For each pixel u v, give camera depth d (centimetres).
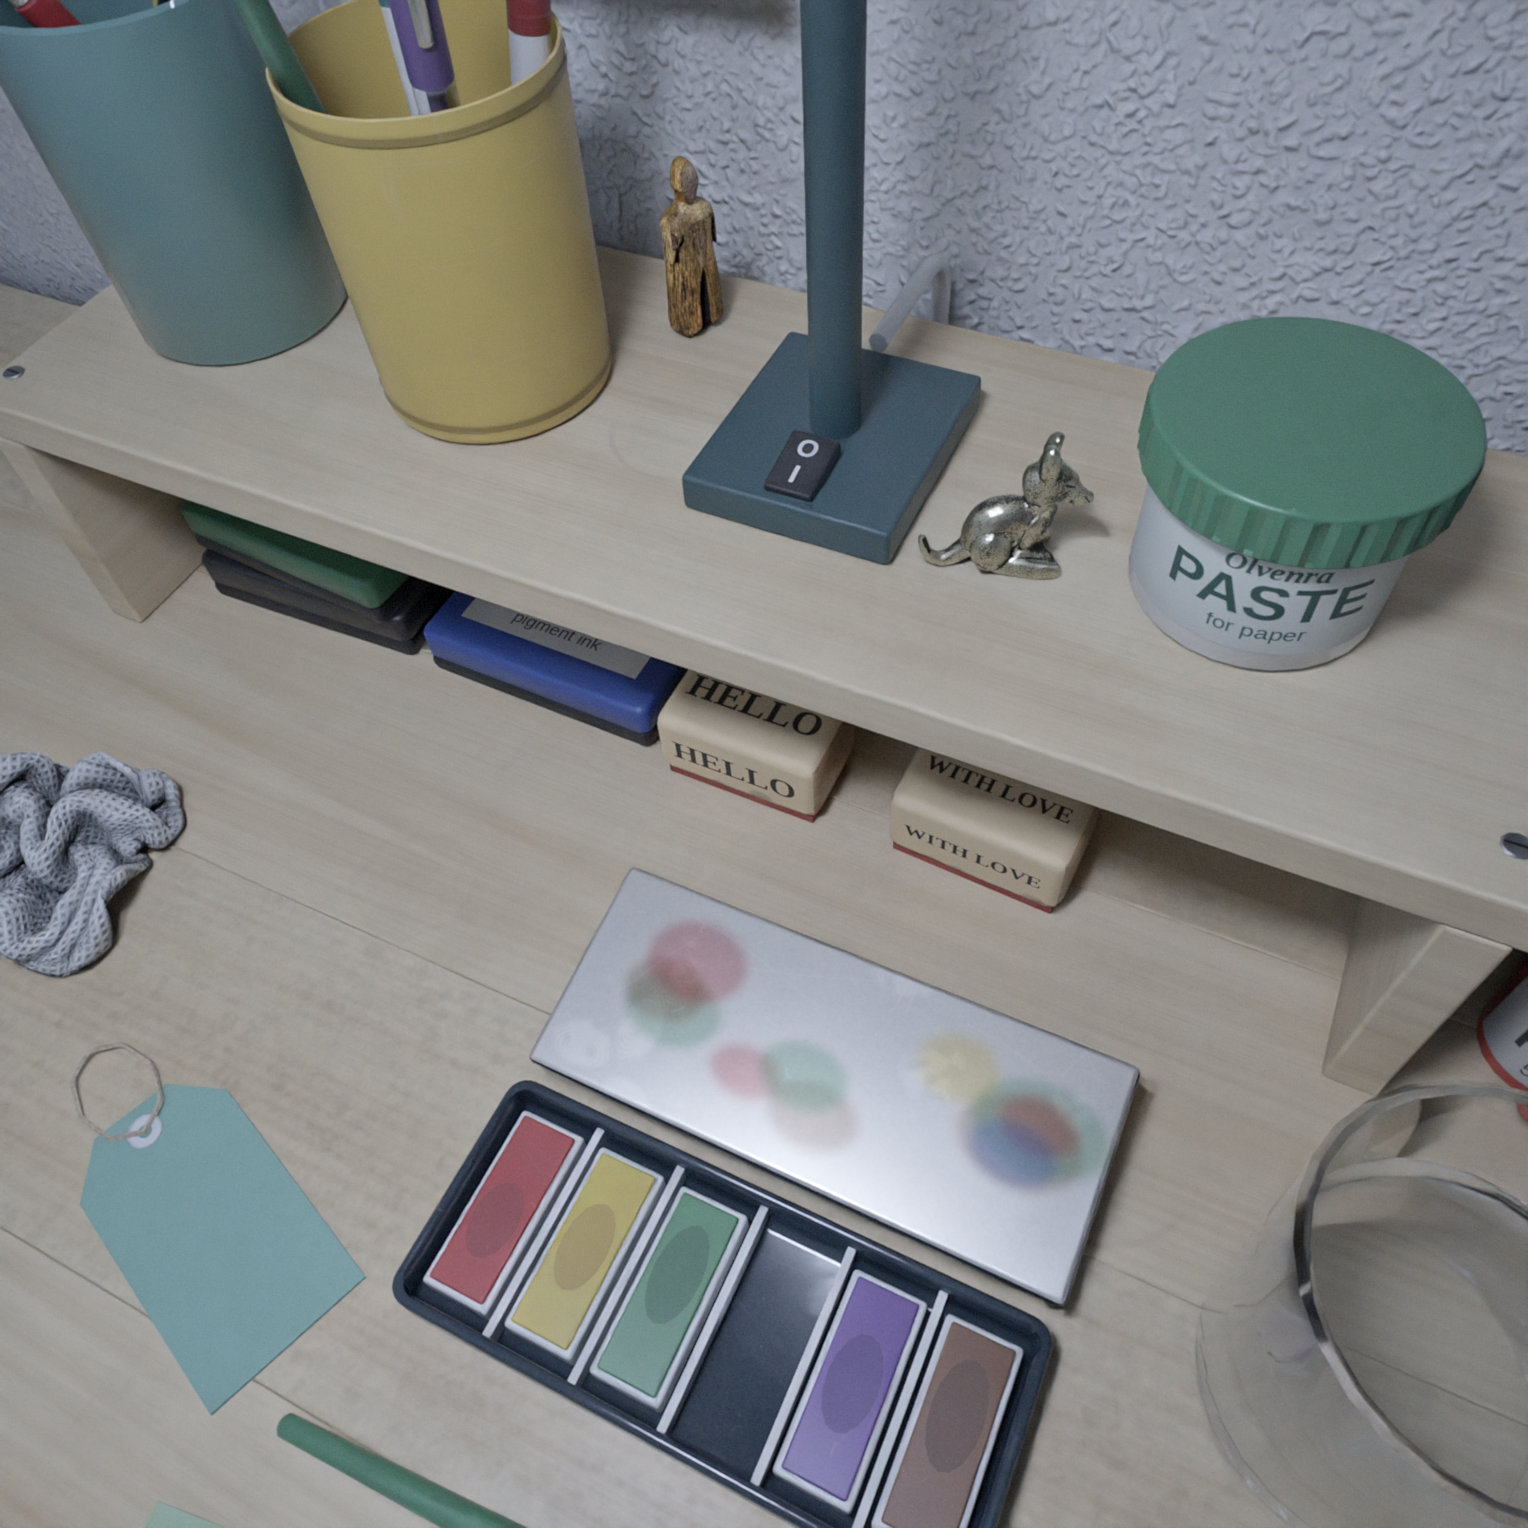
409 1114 34.3
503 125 28.9
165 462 36.1
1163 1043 34.3
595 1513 28.4
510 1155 32.1
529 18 29.8
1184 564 28.0
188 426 37.0
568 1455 29.1
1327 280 34.0
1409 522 24.9
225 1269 31.9
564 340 34.1
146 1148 34.0
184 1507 28.9
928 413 33.6
